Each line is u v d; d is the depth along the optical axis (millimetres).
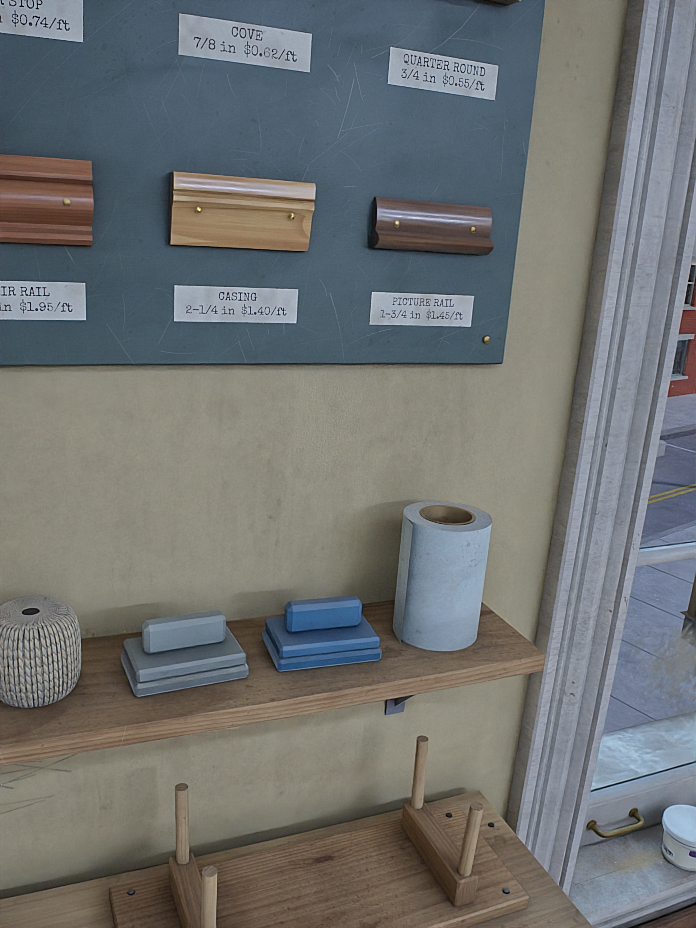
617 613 985
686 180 834
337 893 799
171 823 853
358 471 813
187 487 748
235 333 708
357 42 672
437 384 819
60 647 635
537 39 734
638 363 889
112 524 730
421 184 733
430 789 987
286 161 680
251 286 701
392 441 818
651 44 767
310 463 790
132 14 601
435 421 831
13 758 598
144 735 636
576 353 875
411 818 870
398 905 789
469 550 748
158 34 612
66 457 696
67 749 614
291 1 642
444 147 731
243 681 701
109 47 602
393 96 698
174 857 785
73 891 794
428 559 752
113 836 830
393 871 832
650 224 836
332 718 894
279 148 674
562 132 789
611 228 818
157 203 650
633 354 876
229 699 674
